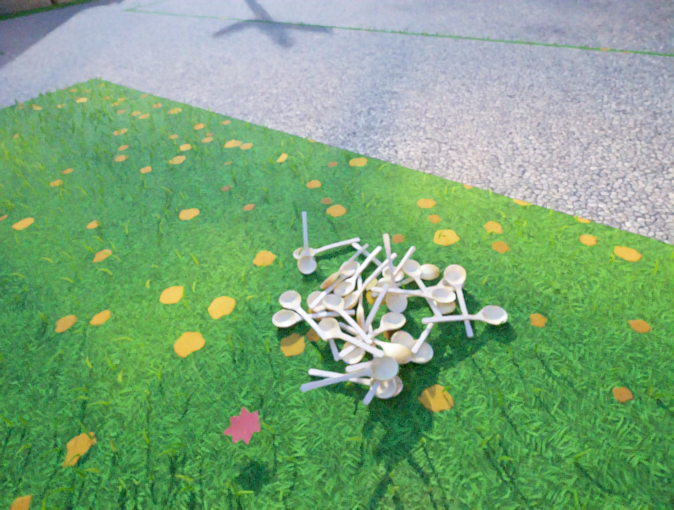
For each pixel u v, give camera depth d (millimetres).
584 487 479
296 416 579
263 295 771
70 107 1760
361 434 551
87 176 1229
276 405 595
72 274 873
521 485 486
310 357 653
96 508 511
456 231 864
